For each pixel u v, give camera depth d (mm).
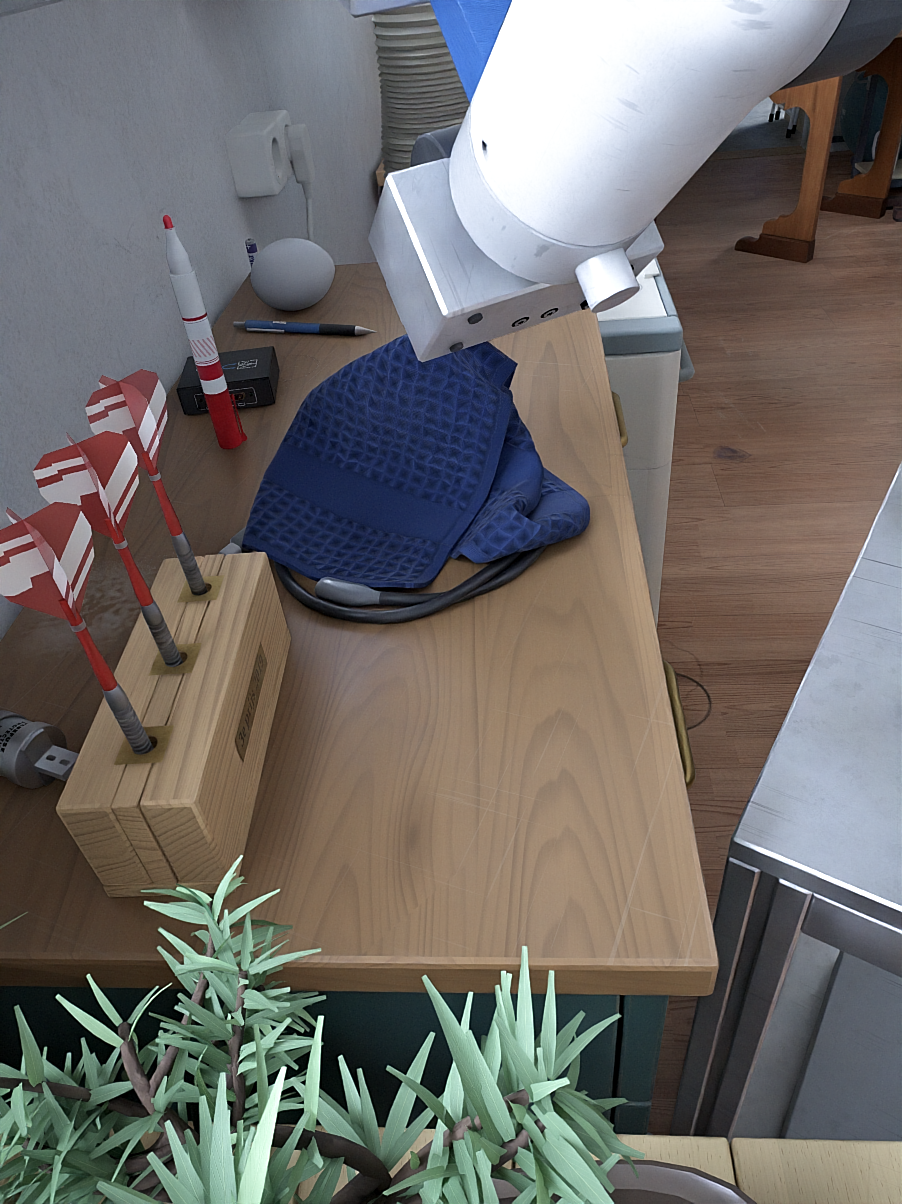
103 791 308
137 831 312
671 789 357
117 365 641
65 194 575
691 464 2144
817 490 2009
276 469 532
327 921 325
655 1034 366
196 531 540
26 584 267
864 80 3533
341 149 1455
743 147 4432
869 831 398
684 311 2877
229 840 334
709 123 229
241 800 352
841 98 4084
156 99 723
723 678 1576
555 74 228
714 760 1435
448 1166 86
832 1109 801
